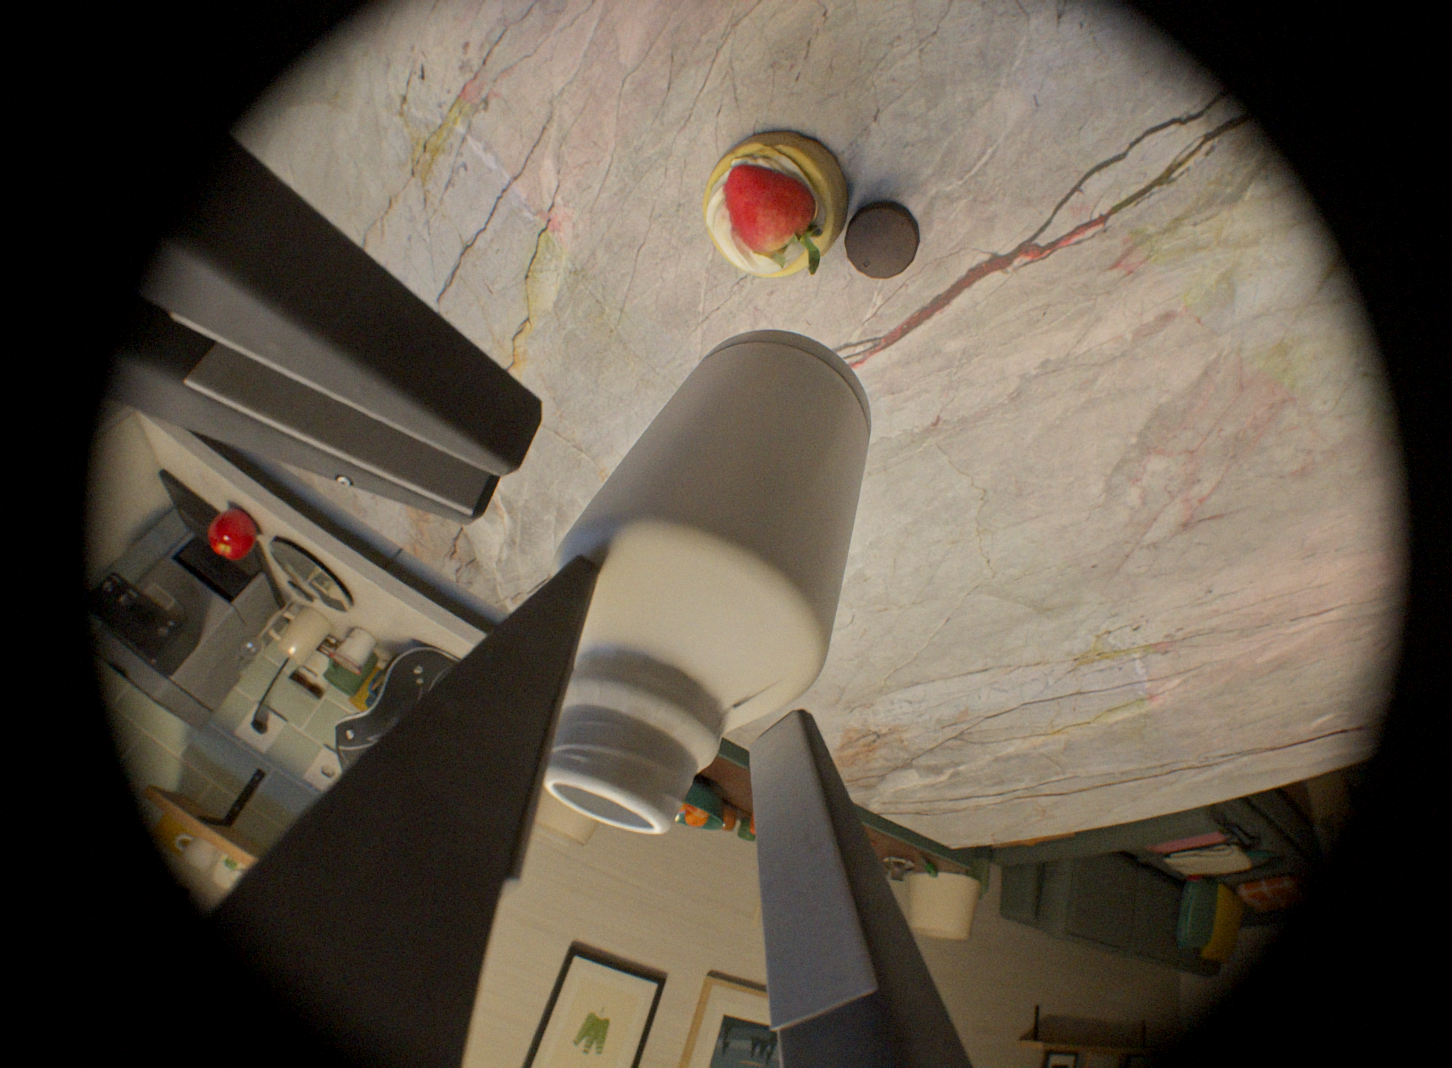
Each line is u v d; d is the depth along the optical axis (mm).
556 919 1117
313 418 79
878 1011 56
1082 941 1586
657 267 332
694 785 1215
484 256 354
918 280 294
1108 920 1633
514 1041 924
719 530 87
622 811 90
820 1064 56
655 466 100
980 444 360
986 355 314
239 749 918
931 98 223
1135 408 305
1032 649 498
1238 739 511
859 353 339
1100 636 458
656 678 84
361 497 650
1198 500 332
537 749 52
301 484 750
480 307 388
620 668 84
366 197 335
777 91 240
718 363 134
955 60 207
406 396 68
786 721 108
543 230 330
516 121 278
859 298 312
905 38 206
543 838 1201
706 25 222
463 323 403
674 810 80
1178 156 202
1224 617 397
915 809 882
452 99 273
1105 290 263
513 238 339
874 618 530
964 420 351
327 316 59
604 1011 1042
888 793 856
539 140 285
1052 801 734
